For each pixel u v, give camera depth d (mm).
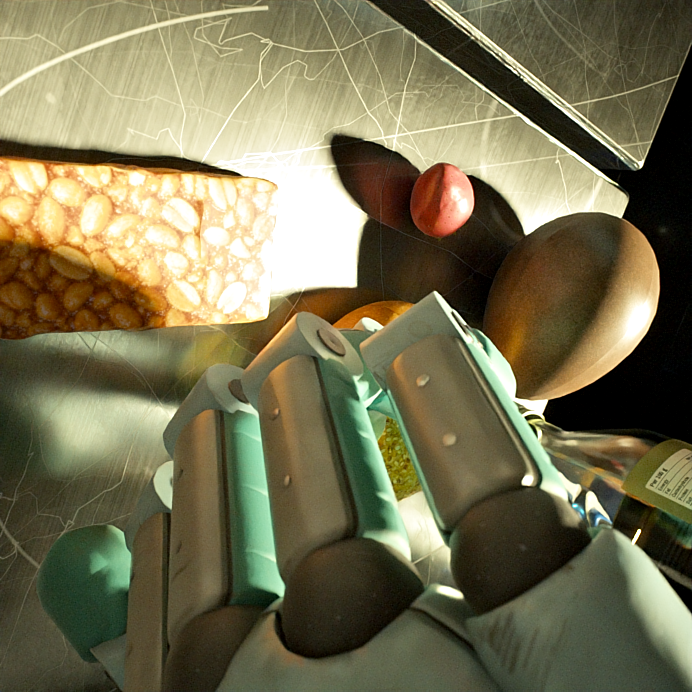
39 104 160
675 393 2177
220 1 176
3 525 184
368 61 206
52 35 157
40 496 188
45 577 148
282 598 95
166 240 172
